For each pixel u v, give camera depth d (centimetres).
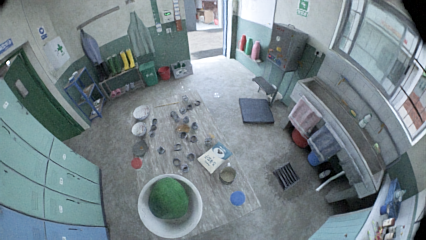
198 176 76.6
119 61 210.0
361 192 56.8
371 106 61.5
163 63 256.3
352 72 73.8
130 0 127.9
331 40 81.6
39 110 111.8
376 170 53.6
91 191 111.7
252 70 261.6
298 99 126.9
